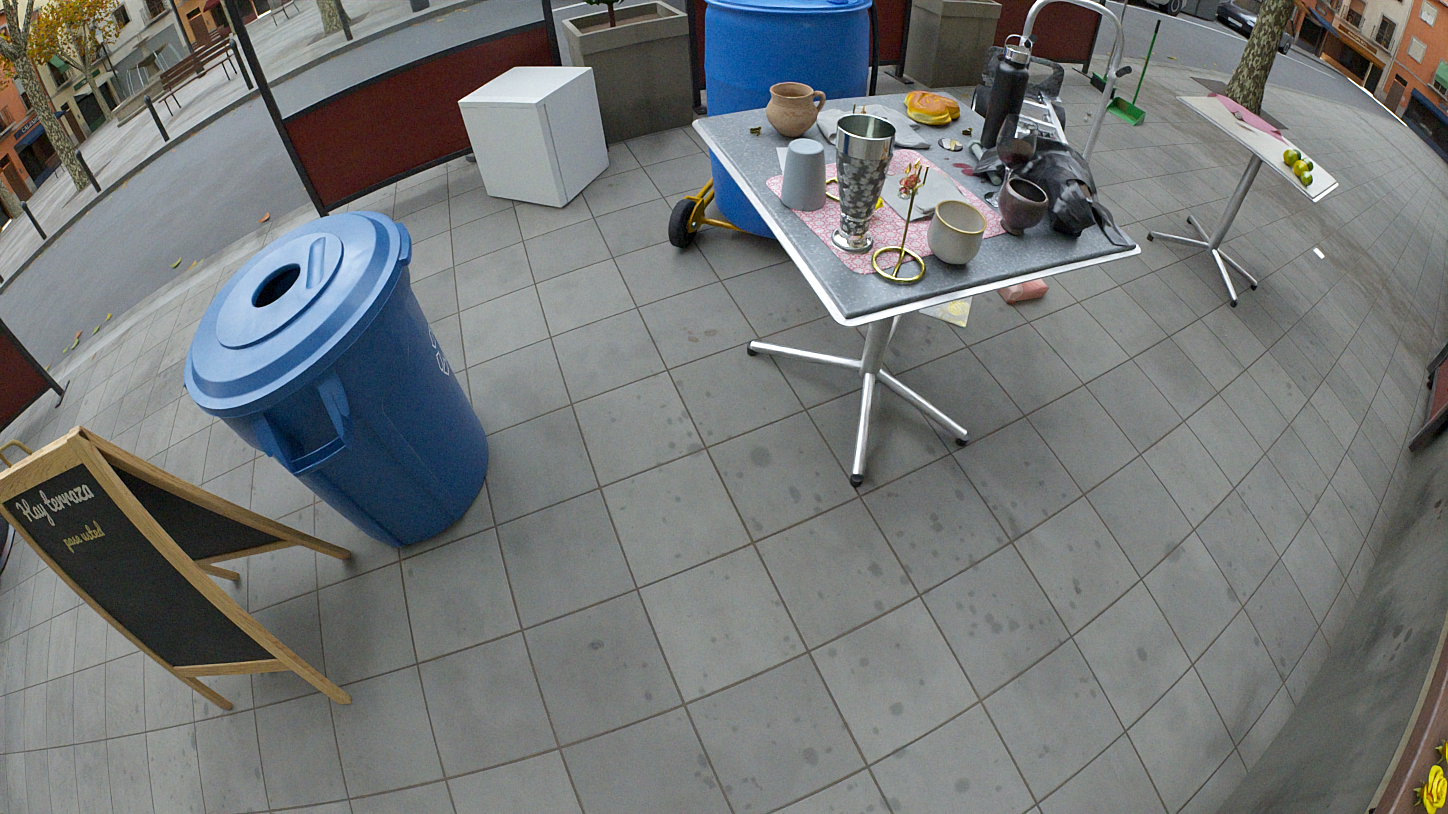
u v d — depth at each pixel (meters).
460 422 1.335
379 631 1.237
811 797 1.009
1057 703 1.067
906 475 1.455
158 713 1.004
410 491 1.218
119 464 0.599
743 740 1.093
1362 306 1.879
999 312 1.799
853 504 1.415
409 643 1.222
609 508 1.438
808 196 0.912
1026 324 1.764
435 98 2.171
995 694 1.102
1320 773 0.557
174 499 0.779
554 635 1.244
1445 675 0.218
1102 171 2.443
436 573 1.336
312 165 2.093
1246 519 1.266
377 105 2.053
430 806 0.984
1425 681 0.414
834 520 1.392
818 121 1.147
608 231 2.129
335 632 1.228
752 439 1.543
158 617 0.779
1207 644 1.074
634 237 2.094
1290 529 1.217
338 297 0.875
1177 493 1.350
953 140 1.098
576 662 1.205
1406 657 0.540
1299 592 1.089
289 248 0.987
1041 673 1.116
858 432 1.473
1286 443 1.407
